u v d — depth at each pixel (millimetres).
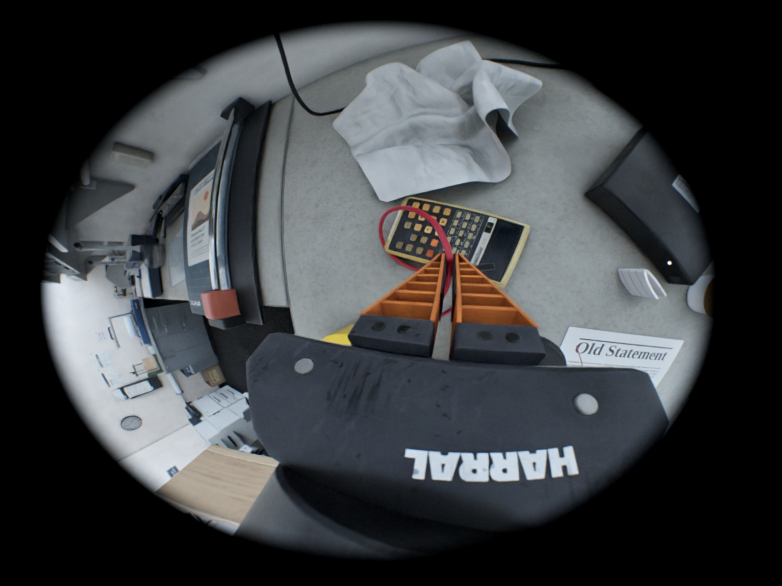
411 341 54
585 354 153
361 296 248
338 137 218
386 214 167
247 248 299
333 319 271
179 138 264
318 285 271
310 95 218
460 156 147
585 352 153
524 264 173
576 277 151
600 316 144
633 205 87
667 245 78
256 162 269
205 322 2289
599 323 145
